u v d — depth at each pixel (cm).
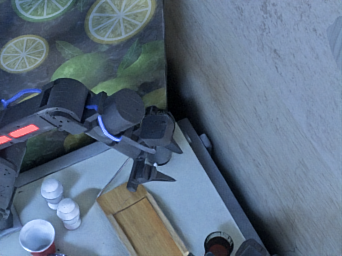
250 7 119.7
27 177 163.6
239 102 145.6
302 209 135.8
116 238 155.1
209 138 179.7
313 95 110.1
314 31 101.0
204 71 160.2
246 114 144.4
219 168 182.4
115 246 154.0
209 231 156.0
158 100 170.1
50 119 106.3
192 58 165.0
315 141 116.6
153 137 106.3
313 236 136.0
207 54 152.9
